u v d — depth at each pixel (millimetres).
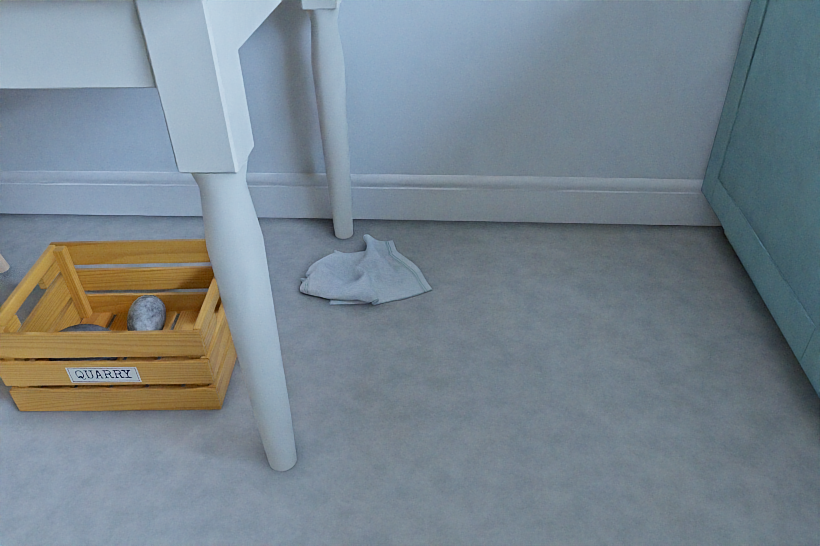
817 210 1012
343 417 1103
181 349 1035
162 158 1563
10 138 1554
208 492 987
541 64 1373
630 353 1216
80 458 1040
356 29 1353
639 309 1319
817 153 1015
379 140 1501
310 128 1493
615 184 1515
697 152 1469
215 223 737
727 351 1215
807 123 1045
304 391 1153
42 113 1510
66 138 1546
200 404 1111
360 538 922
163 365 1056
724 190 1364
